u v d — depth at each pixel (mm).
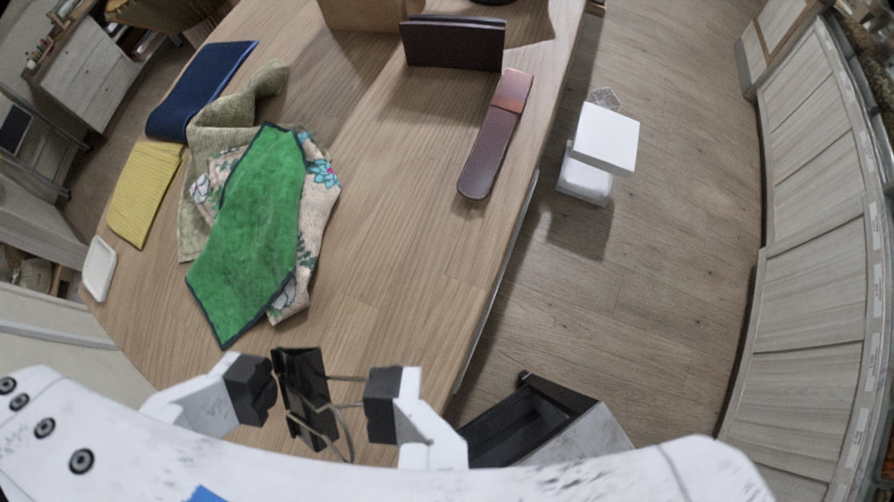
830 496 310
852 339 464
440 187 364
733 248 1226
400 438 88
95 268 371
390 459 300
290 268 312
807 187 867
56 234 1130
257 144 362
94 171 1614
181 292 354
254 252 326
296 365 96
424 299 337
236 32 469
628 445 435
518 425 890
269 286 324
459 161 370
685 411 1085
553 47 406
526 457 449
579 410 492
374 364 324
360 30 431
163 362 333
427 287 339
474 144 354
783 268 919
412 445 70
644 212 1291
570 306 1224
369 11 392
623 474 50
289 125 386
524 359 1190
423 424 77
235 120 374
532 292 1245
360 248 353
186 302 351
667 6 1620
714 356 1126
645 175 1330
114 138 1663
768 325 924
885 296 369
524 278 1259
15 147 946
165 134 408
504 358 1195
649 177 1327
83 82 1206
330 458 302
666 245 1253
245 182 330
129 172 405
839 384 464
